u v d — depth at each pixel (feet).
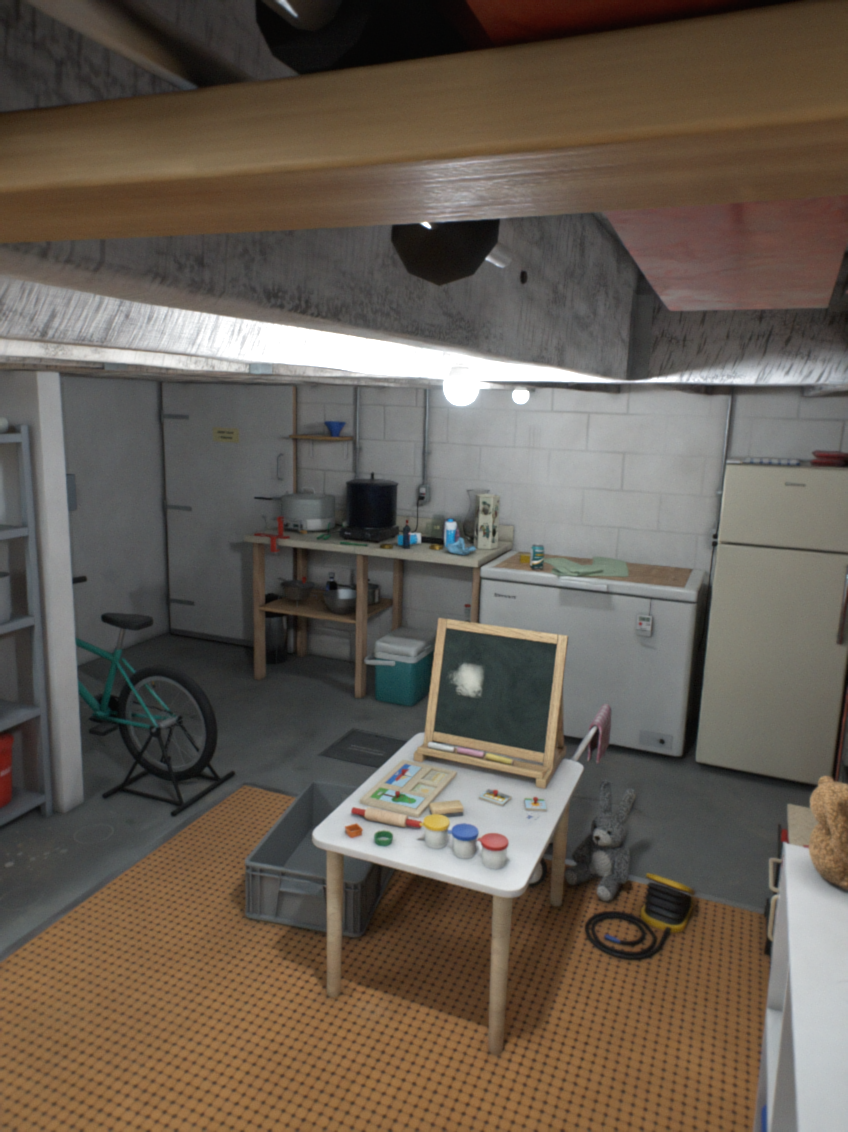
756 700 12.004
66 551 10.313
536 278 3.227
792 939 4.655
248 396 16.730
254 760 12.404
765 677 11.899
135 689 11.329
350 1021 7.317
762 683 11.930
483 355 2.867
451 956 8.184
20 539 10.209
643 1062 6.986
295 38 0.574
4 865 9.580
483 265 2.657
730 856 10.195
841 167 0.556
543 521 14.996
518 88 0.523
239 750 12.734
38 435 9.796
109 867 9.574
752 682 11.981
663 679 12.548
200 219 0.776
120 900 8.938
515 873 6.777
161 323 3.440
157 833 10.316
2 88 1.005
